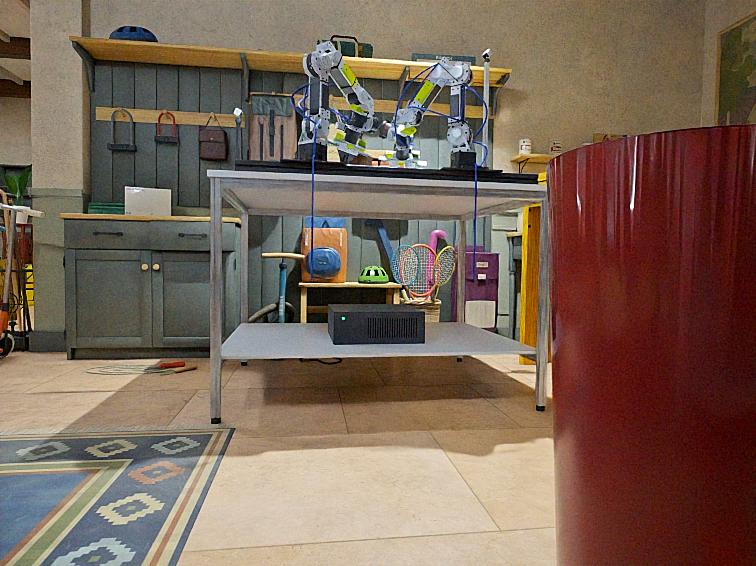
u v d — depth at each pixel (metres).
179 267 2.698
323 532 1.000
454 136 1.831
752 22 3.144
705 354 0.466
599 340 0.527
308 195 2.030
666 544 0.493
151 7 3.003
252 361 2.697
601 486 0.535
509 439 1.550
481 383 2.277
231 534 0.987
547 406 1.921
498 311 3.401
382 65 2.986
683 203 0.463
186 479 1.219
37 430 1.563
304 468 1.309
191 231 2.659
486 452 1.440
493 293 3.054
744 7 3.219
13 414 1.719
